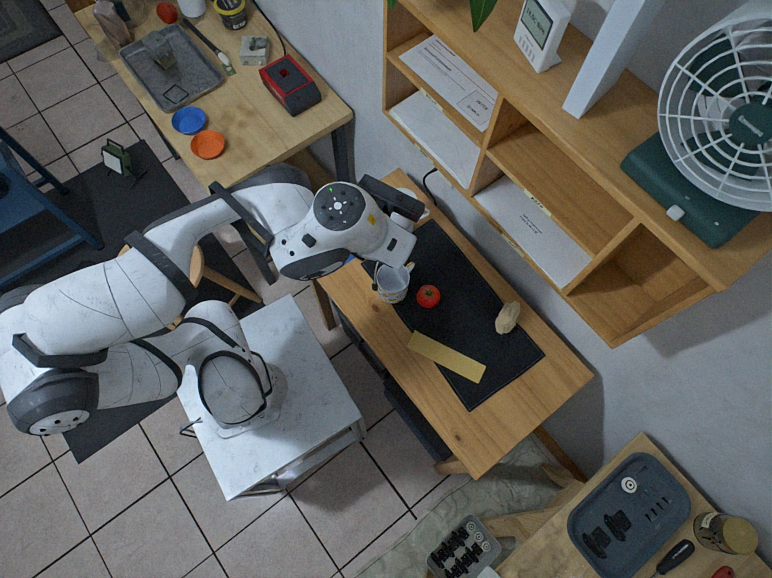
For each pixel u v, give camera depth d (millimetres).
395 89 968
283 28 1553
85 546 1692
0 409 1859
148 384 797
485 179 899
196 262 1586
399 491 1769
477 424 1120
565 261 876
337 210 646
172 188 2224
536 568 1032
